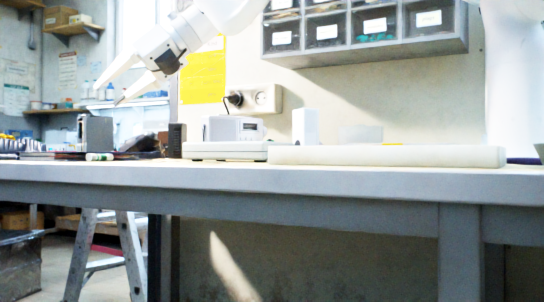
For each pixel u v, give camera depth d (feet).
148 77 3.172
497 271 3.039
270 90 3.991
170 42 2.977
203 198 1.999
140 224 6.294
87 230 6.813
